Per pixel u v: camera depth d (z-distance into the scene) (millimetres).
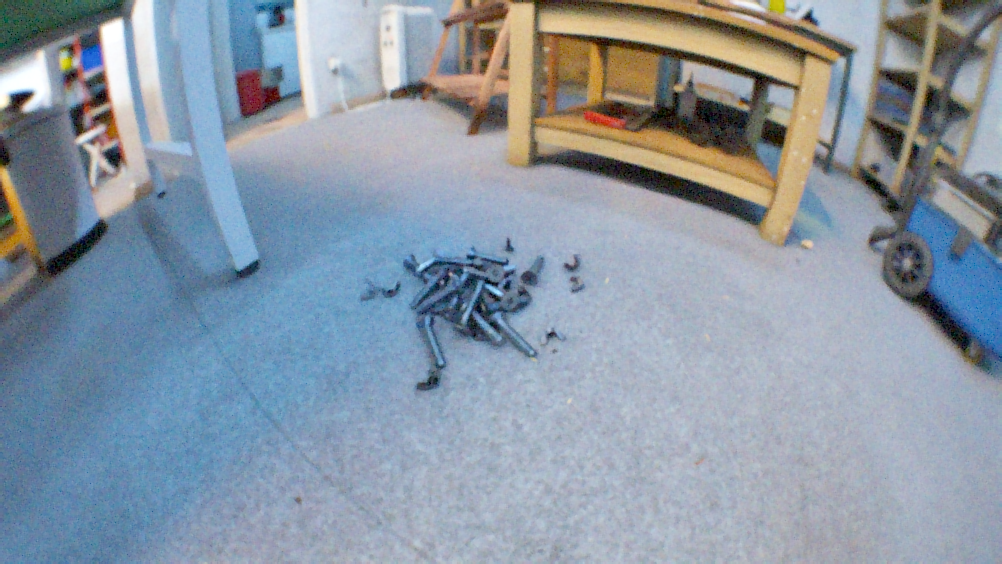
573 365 371
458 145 1045
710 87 1848
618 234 604
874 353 319
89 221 608
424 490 257
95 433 206
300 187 808
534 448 292
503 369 369
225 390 317
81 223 567
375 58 1822
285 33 2798
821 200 899
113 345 334
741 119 1926
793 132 466
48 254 459
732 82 1822
